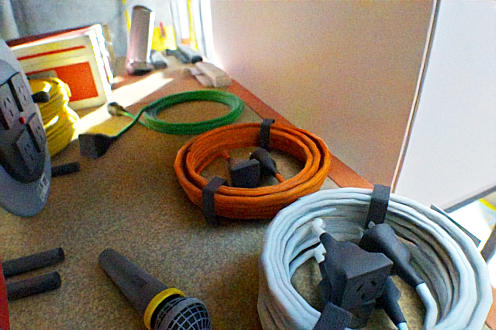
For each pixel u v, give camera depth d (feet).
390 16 1.314
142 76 3.556
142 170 1.702
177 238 1.232
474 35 1.242
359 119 1.720
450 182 1.825
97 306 0.965
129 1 4.667
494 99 1.567
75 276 1.073
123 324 0.910
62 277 1.069
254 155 1.575
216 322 0.913
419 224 0.935
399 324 0.800
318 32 1.871
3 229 1.301
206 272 1.080
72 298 0.991
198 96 2.651
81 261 1.137
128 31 6.127
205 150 1.680
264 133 1.735
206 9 6.501
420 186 1.694
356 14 1.515
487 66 1.392
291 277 1.046
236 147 1.830
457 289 0.727
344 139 1.903
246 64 3.197
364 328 0.870
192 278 1.059
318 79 2.009
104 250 1.082
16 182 1.072
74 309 0.953
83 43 2.406
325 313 0.630
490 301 0.637
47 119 1.769
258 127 1.804
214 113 2.406
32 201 1.178
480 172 1.943
